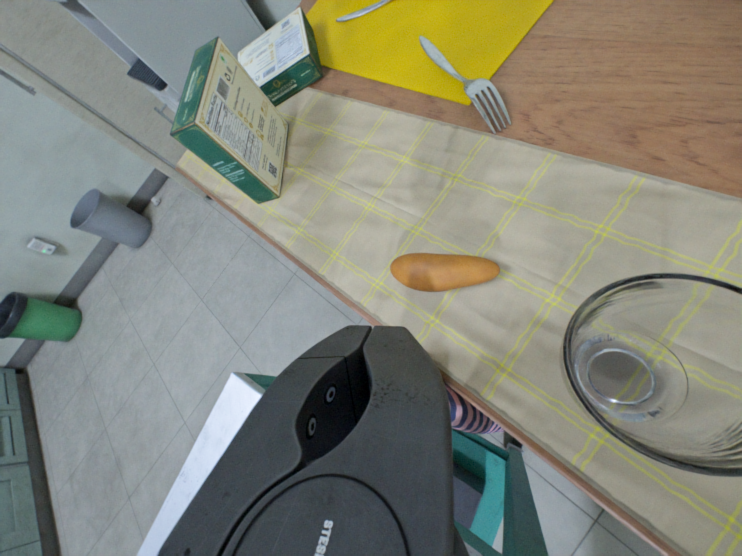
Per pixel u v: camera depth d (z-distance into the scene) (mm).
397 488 71
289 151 429
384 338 134
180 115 312
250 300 1394
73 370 1812
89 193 1799
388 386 100
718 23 249
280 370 1201
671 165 230
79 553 1324
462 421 271
